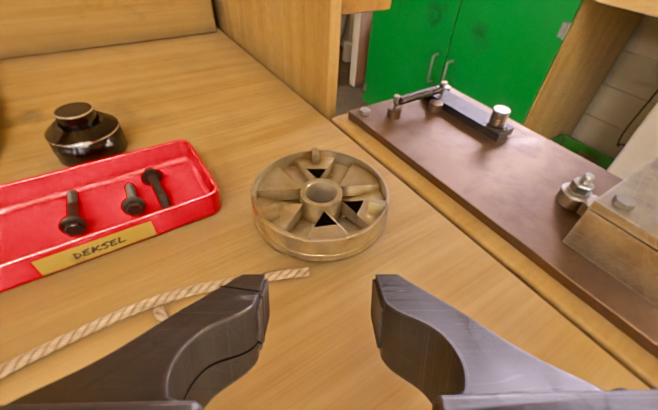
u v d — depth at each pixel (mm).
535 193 265
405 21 1615
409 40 1636
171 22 460
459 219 250
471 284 209
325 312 189
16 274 182
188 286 195
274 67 409
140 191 246
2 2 363
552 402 55
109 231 197
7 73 367
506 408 54
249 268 207
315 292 198
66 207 230
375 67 1903
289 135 315
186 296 188
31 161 265
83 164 236
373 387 163
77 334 167
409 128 323
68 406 52
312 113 347
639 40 1395
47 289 188
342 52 2960
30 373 158
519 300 203
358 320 187
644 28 1370
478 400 55
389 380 166
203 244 218
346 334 181
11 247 204
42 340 169
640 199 207
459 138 316
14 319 175
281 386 161
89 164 237
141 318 180
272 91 377
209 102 350
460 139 315
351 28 2672
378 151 306
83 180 241
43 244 207
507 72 1298
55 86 353
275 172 242
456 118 343
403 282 116
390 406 157
